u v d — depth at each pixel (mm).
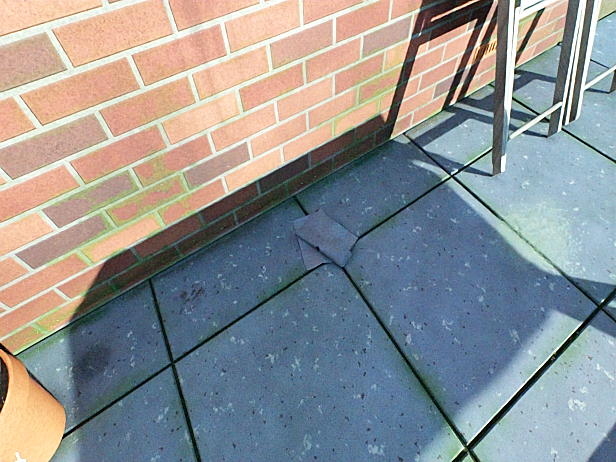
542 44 1683
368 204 1202
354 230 1139
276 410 834
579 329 913
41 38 583
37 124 655
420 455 764
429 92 1363
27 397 694
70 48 614
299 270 1061
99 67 658
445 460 756
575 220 1113
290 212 1202
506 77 1025
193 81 781
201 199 1009
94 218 845
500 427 786
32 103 631
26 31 567
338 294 1006
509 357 875
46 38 587
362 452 773
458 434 788
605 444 756
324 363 893
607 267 1008
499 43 1001
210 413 838
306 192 1253
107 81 680
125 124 751
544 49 1729
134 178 842
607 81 1554
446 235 1107
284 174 1156
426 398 831
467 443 773
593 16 1154
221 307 1002
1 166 663
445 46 1244
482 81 1558
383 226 1142
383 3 961
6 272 797
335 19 901
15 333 914
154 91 744
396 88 1226
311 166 1214
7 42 561
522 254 1050
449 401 823
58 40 598
